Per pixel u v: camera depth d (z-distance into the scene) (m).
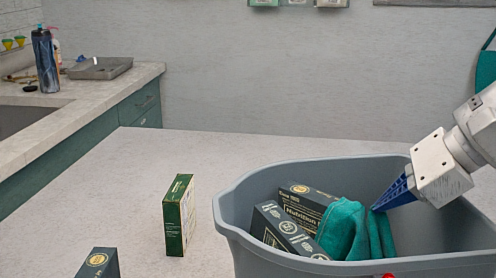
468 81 2.096
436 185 0.608
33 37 1.750
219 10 2.190
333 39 2.140
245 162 1.428
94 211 1.166
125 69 2.158
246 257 0.610
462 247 0.656
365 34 2.106
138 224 1.109
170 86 2.377
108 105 1.762
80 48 2.395
